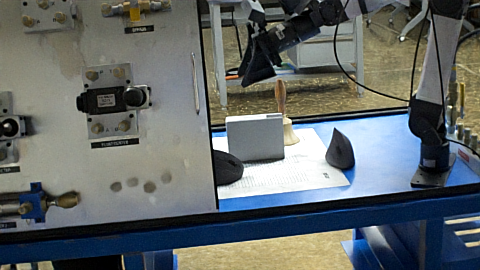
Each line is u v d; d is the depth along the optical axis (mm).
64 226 1282
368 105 5270
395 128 1763
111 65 1251
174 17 1285
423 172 1437
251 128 1580
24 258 1272
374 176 1464
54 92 1271
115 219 1290
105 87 1206
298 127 1826
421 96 1397
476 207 1344
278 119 1576
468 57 6649
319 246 3145
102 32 1274
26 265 3139
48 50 1267
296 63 5402
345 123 1831
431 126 1395
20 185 1272
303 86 5955
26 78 1265
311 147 1668
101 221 1288
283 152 1601
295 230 1314
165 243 1293
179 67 1289
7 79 1262
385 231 1696
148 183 1293
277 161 1592
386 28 8444
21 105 1266
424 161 1440
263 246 3185
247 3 1456
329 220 1316
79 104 1211
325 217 1313
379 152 1602
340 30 5318
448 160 1437
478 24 7823
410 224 1579
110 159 1285
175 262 1875
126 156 1287
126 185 1289
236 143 1590
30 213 1227
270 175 1512
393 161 1540
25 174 1272
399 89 5658
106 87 1205
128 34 1278
